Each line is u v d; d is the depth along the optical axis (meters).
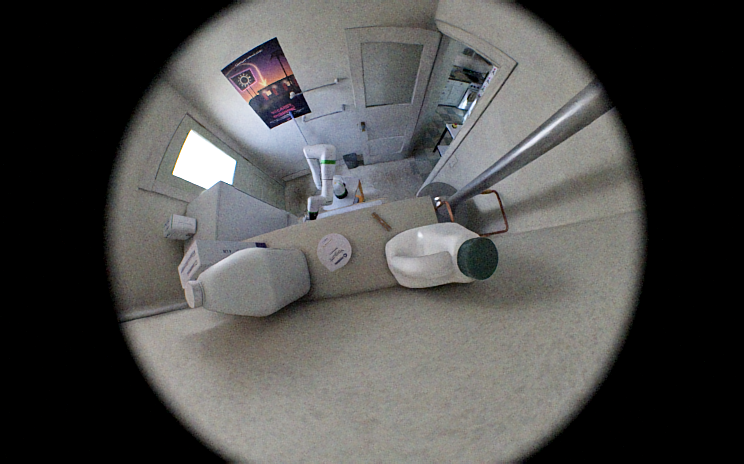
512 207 0.635
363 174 2.375
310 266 0.384
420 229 0.220
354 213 0.403
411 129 1.656
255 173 1.546
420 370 0.084
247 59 0.361
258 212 0.930
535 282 0.130
